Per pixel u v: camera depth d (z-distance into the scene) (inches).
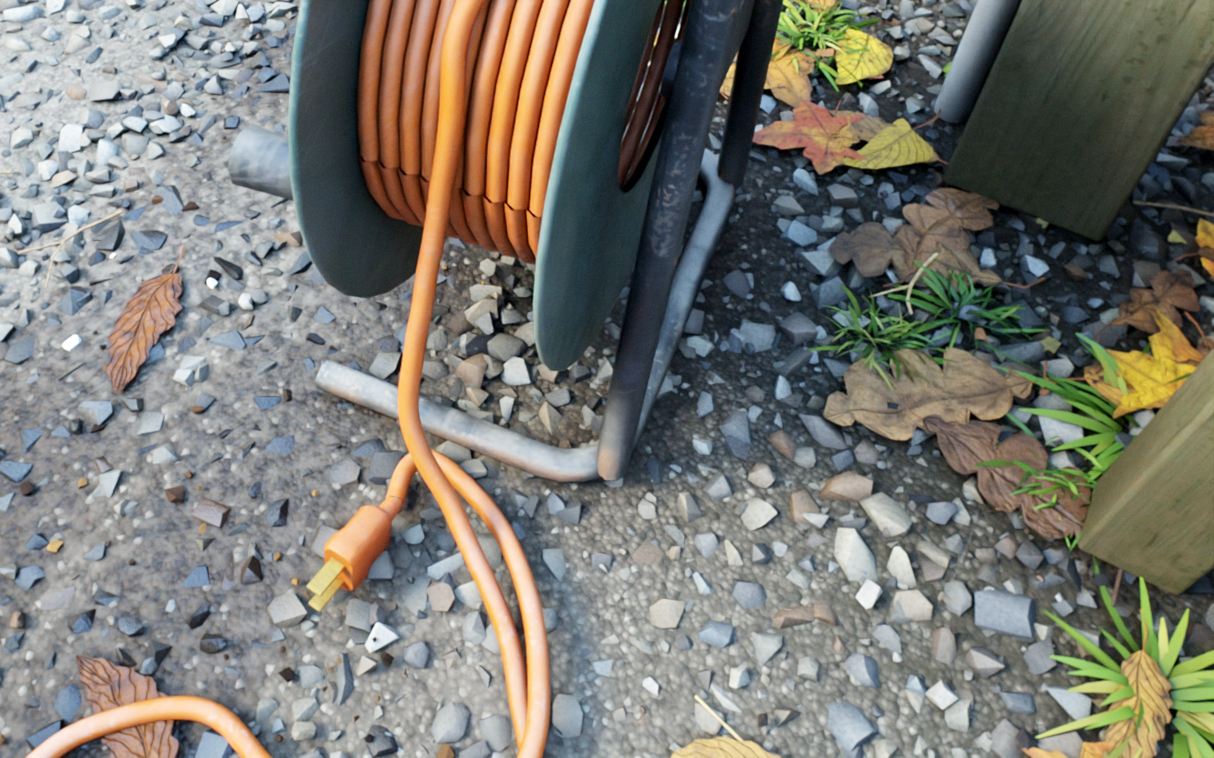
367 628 18.48
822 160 24.90
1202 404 15.62
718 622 18.49
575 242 15.40
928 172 25.06
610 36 13.36
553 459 19.71
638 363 17.70
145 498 20.17
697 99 14.41
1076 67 20.88
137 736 17.33
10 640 18.42
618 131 15.77
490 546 19.37
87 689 17.82
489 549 19.34
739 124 22.04
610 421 18.80
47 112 27.11
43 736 17.39
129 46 28.66
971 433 20.39
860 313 22.16
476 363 21.66
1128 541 18.09
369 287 18.99
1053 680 17.77
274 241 24.12
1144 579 18.50
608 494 20.04
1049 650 17.99
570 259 15.45
